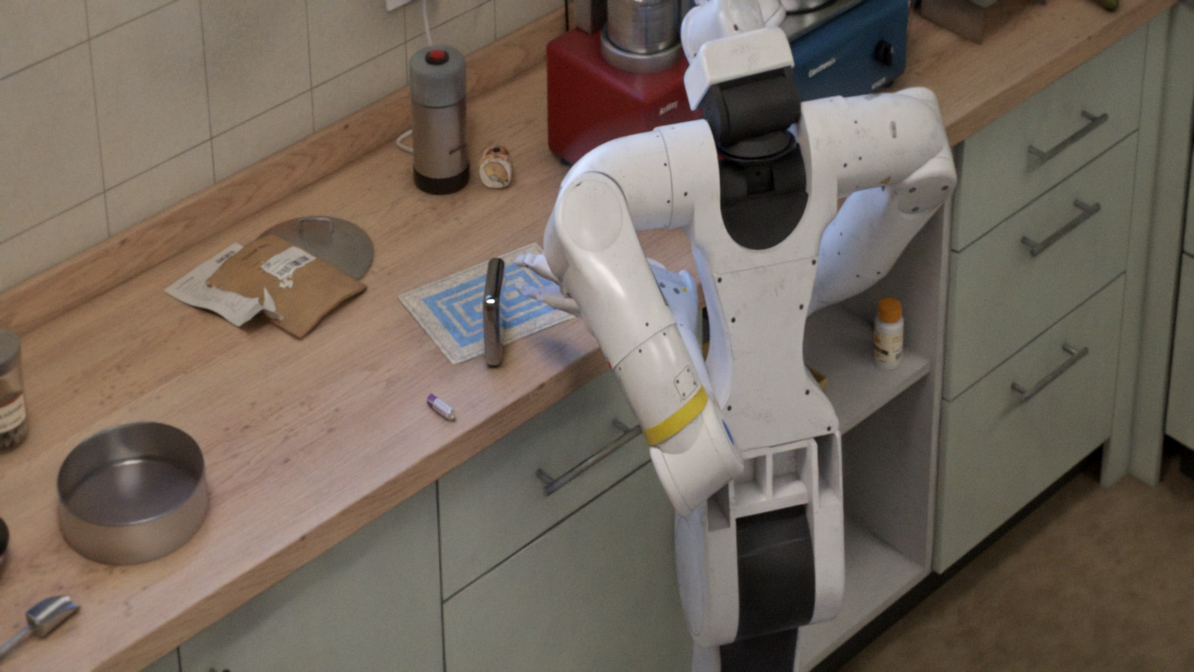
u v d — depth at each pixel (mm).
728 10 3304
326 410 3431
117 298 3657
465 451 3401
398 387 3472
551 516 3612
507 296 3645
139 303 3646
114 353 3545
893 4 4059
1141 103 4512
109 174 3636
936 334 4273
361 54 3931
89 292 3648
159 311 3629
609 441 3660
